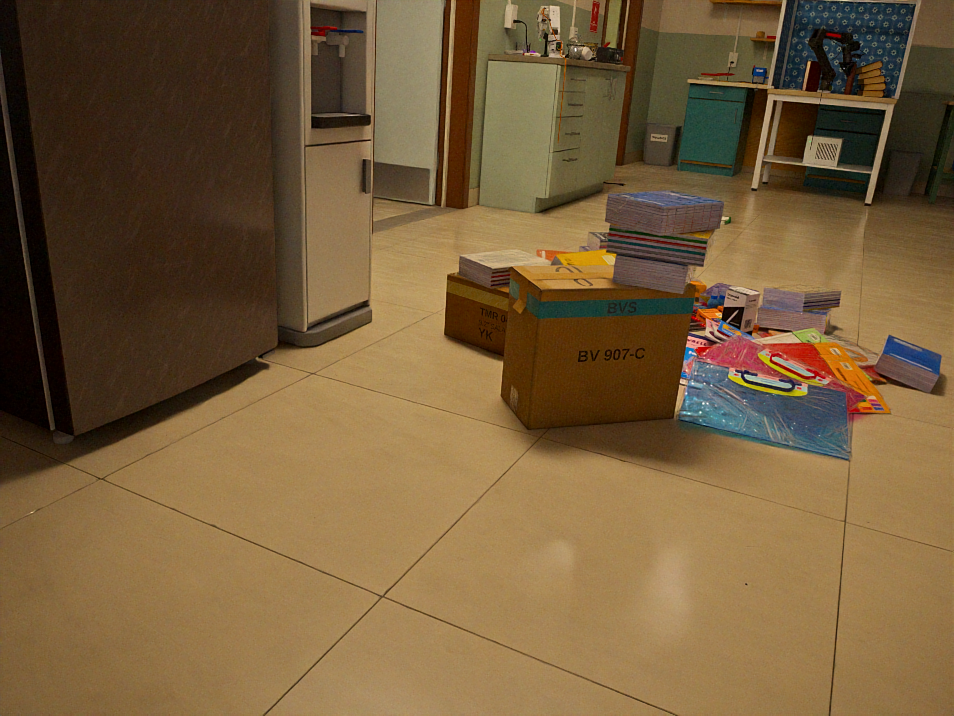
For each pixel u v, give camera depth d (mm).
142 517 1222
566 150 4097
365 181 2022
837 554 1246
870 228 4369
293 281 1932
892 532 1319
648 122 7061
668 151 6724
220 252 1582
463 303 2066
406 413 1652
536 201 4053
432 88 3869
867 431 1712
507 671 959
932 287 3085
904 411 1835
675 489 1416
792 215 4619
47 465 1351
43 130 1179
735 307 2225
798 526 1320
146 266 1412
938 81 5925
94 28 1211
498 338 2011
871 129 5766
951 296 2963
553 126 3877
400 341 2075
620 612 1079
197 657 946
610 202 1558
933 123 6027
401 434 1557
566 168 4158
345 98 2009
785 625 1072
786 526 1318
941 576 1203
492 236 3450
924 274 3307
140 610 1018
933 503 1422
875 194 5935
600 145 4606
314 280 1956
